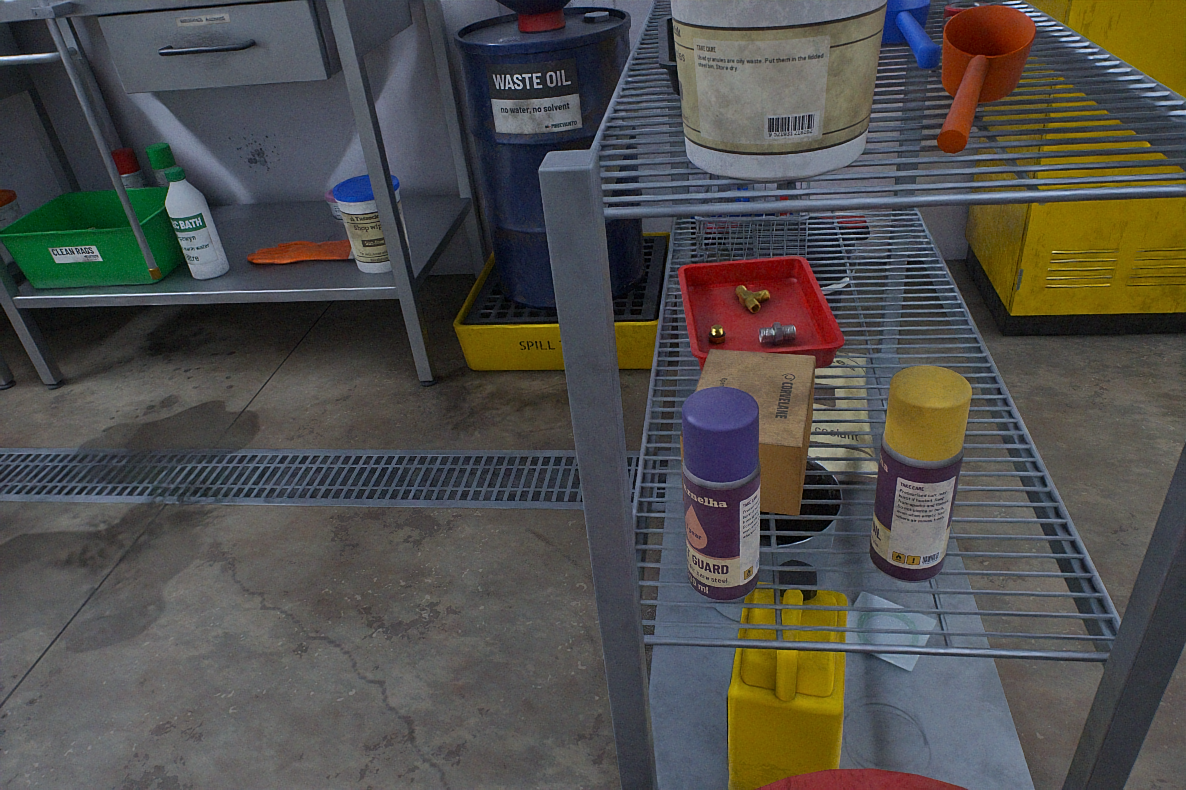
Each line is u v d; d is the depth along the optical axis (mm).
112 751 1245
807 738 860
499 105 1767
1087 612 753
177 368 2205
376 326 2300
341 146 2359
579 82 1732
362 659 1345
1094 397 1741
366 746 1212
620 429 597
